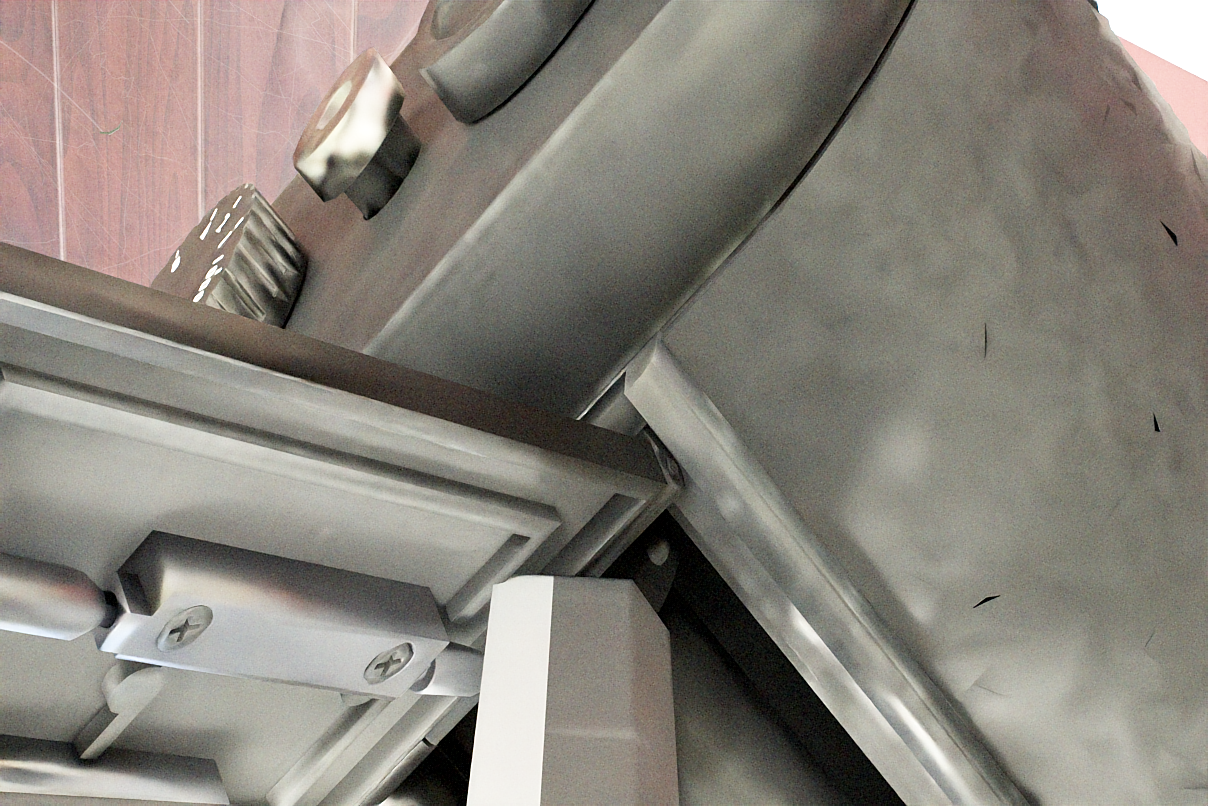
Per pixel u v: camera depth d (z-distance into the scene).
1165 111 0.163
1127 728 0.158
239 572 0.134
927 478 0.153
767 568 0.153
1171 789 0.159
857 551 0.155
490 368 0.152
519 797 0.123
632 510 0.150
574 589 0.149
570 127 0.146
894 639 0.156
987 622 0.156
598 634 0.143
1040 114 0.152
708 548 0.162
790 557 0.153
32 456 0.121
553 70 0.153
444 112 0.165
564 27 0.154
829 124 0.147
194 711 0.144
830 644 0.154
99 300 0.115
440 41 0.158
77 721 0.139
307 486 0.134
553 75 0.153
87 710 0.139
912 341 0.150
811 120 0.147
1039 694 0.157
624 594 0.148
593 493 0.149
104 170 1.509
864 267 0.149
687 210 0.148
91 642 0.134
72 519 0.126
